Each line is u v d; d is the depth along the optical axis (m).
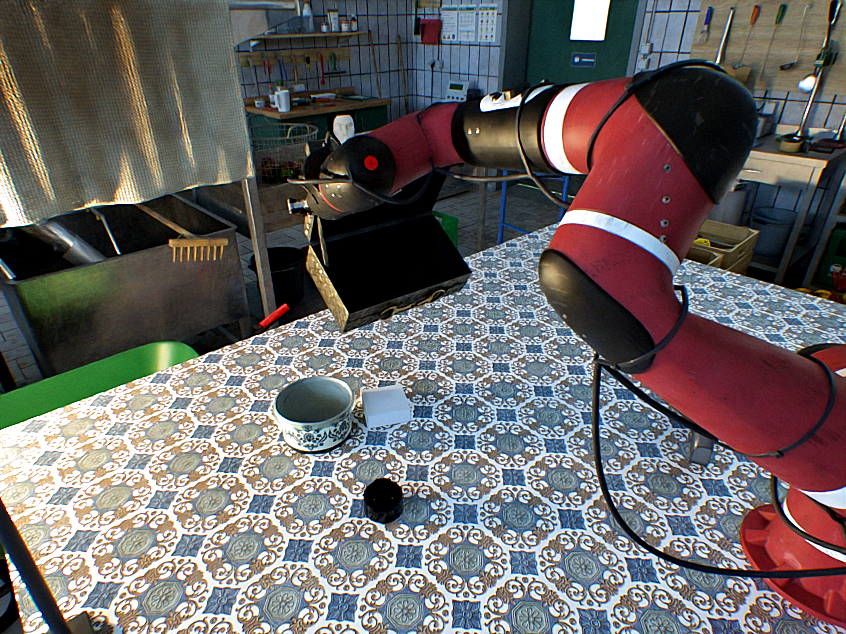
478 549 0.851
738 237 2.476
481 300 1.584
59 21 1.139
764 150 3.200
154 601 0.784
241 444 1.063
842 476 0.456
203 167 1.439
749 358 0.437
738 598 0.781
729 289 1.630
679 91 0.427
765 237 3.433
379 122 5.108
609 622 0.750
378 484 0.932
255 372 1.276
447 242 1.213
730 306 1.537
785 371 0.443
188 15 1.290
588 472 0.990
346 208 0.772
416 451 1.041
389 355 1.333
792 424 0.442
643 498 0.937
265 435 1.085
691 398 0.451
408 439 1.070
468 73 5.305
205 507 0.929
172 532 0.886
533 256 1.865
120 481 0.984
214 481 0.980
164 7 1.248
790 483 0.493
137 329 2.170
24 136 1.159
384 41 5.471
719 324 0.457
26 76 1.130
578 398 1.179
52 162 1.207
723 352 0.431
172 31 1.276
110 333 2.105
